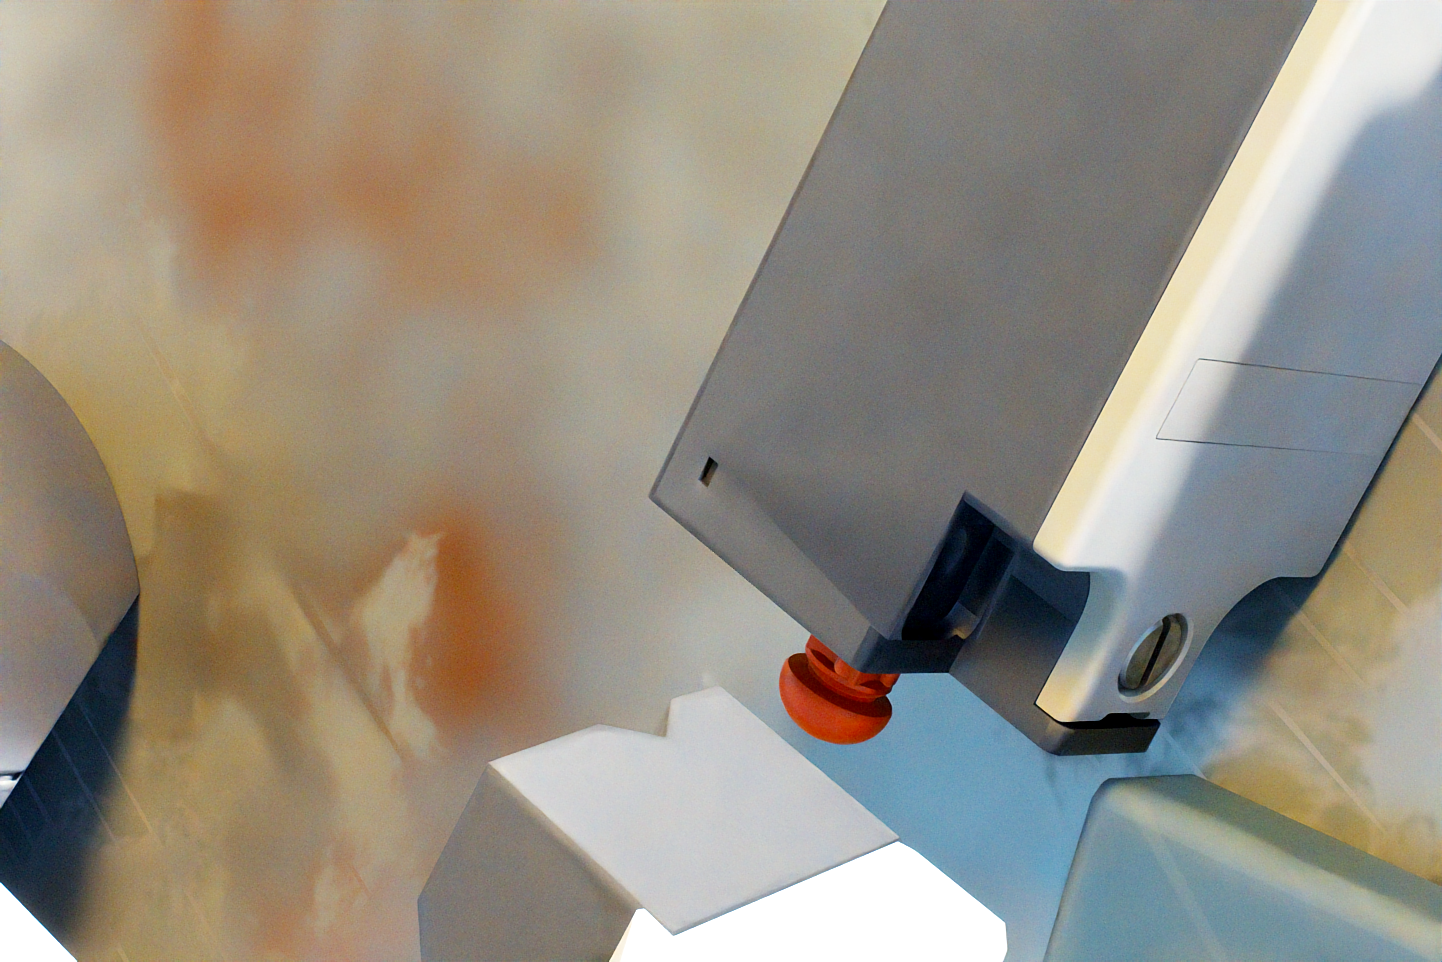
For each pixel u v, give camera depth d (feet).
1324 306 0.732
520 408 0.951
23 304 1.080
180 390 1.035
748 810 0.435
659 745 0.438
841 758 0.881
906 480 0.744
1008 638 0.764
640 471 0.924
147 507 1.042
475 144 0.964
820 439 0.758
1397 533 0.786
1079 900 0.789
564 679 0.939
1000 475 0.729
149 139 1.047
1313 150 0.696
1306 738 0.799
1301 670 0.800
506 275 0.956
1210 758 0.815
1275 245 0.706
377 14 0.989
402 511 0.978
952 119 0.739
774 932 0.415
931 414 0.740
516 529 0.951
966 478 0.734
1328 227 0.716
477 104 0.964
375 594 0.983
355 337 0.991
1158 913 0.776
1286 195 0.698
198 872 1.024
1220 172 0.698
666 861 0.418
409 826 0.972
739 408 0.773
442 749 0.966
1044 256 0.724
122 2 1.056
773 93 0.900
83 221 1.064
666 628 0.917
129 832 1.043
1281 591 0.804
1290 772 0.801
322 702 0.995
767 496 0.767
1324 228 0.715
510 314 0.955
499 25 0.960
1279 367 0.734
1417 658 0.782
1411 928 0.739
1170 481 0.728
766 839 0.431
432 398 0.972
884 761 0.872
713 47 0.913
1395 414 0.778
